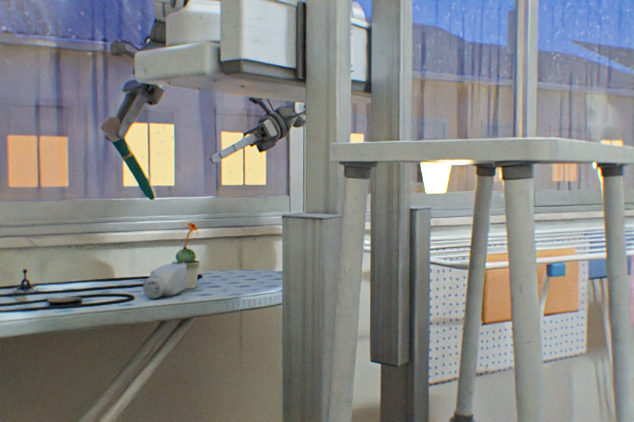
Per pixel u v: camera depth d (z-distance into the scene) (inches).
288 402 43.23
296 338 42.61
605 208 46.13
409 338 51.48
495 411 85.38
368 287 74.76
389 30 49.31
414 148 34.05
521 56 89.01
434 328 68.58
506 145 31.32
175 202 66.88
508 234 32.19
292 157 73.05
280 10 42.61
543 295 58.98
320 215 41.95
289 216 42.46
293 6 43.62
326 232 41.40
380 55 49.84
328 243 41.61
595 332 94.12
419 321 51.38
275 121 64.69
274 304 52.40
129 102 56.41
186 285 52.34
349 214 37.15
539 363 31.93
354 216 37.09
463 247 70.03
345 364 37.97
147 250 62.32
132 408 62.40
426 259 51.91
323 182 43.65
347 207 37.20
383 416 53.15
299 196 73.73
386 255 50.37
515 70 89.18
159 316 47.32
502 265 55.11
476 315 51.98
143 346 55.29
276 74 42.77
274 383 69.58
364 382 75.17
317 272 41.42
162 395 63.75
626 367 45.84
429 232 52.14
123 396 51.47
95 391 60.66
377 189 50.54
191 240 64.36
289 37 43.41
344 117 43.39
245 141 62.72
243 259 67.13
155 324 63.06
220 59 41.77
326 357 41.89
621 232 45.74
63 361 59.16
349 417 38.55
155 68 43.52
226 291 52.50
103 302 47.11
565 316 78.29
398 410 52.34
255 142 64.95
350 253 37.31
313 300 41.70
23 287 51.82
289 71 43.78
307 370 42.23
